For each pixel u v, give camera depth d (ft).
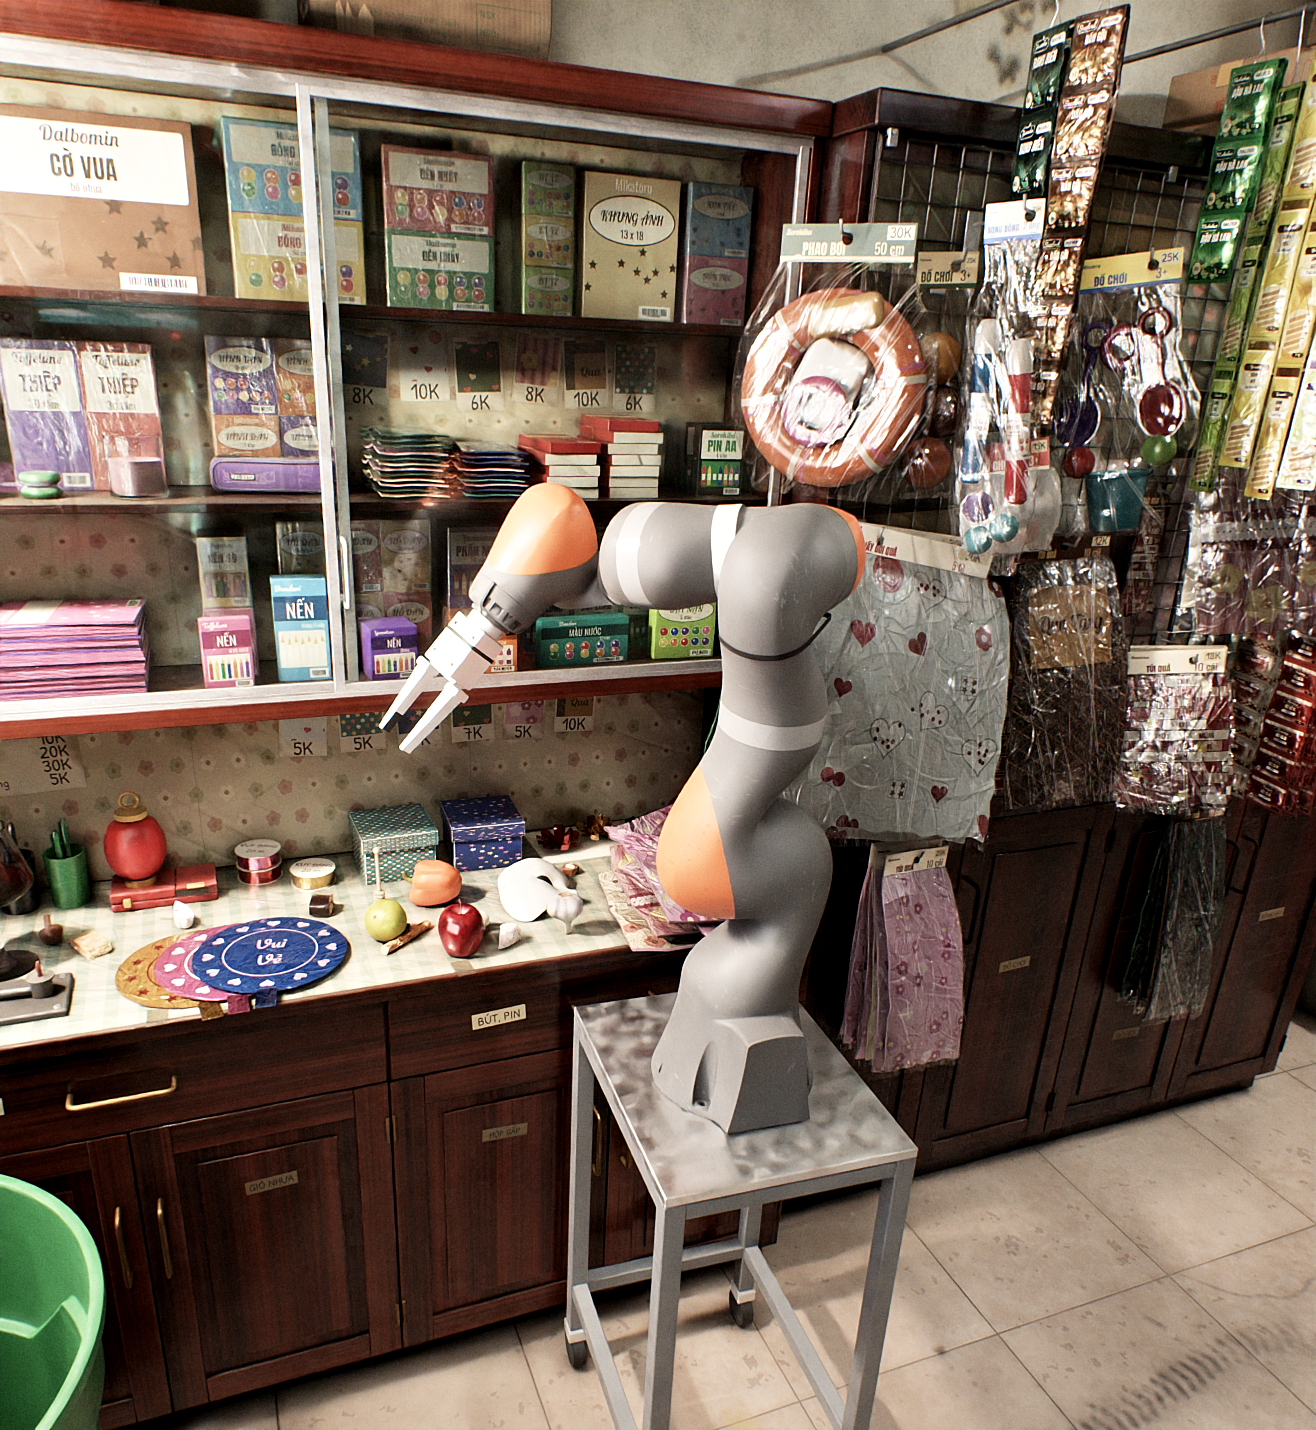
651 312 6.129
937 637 5.904
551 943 5.948
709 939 5.138
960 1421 6.483
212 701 5.520
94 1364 3.914
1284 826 8.261
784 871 4.674
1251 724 7.177
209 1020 5.201
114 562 5.811
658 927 5.880
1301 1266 7.731
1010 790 6.483
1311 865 8.563
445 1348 6.806
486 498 5.839
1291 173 5.446
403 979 5.551
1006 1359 6.903
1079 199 5.079
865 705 5.701
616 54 5.838
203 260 5.191
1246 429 5.826
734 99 5.238
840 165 5.456
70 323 5.353
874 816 5.854
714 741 4.604
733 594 4.001
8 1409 4.883
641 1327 7.014
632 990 6.118
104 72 4.464
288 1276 5.979
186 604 6.018
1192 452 6.613
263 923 5.936
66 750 6.066
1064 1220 8.054
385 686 5.783
